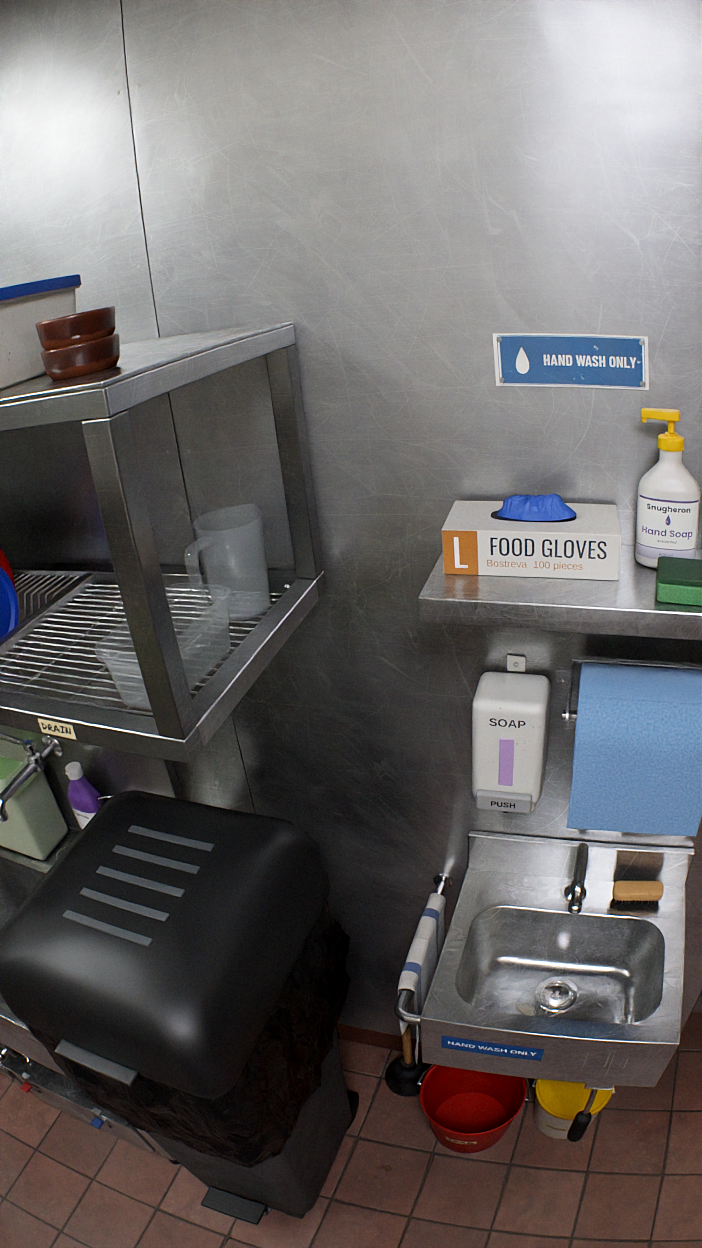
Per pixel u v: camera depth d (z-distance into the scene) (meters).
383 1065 1.735
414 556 1.049
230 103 0.799
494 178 0.758
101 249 0.965
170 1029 0.758
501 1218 1.247
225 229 0.898
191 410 1.053
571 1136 1.104
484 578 0.883
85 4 0.751
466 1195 1.327
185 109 0.818
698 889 1.165
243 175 0.850
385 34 0.693
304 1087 1.058
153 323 1.002
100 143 0.876
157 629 0.693
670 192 0.691
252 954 0.886
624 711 0.881
